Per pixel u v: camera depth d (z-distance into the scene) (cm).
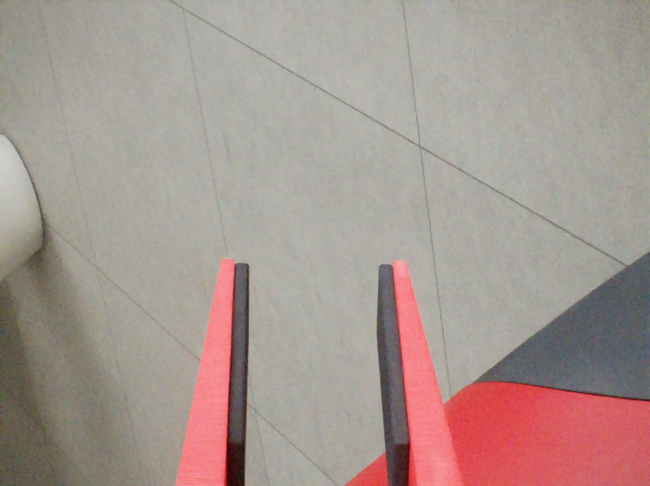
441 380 213.6
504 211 187.1
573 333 32.8
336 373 240.3
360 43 202.0
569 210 176.2
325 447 252.8
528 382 32.0
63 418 372.8
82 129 297.5
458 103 187.7
